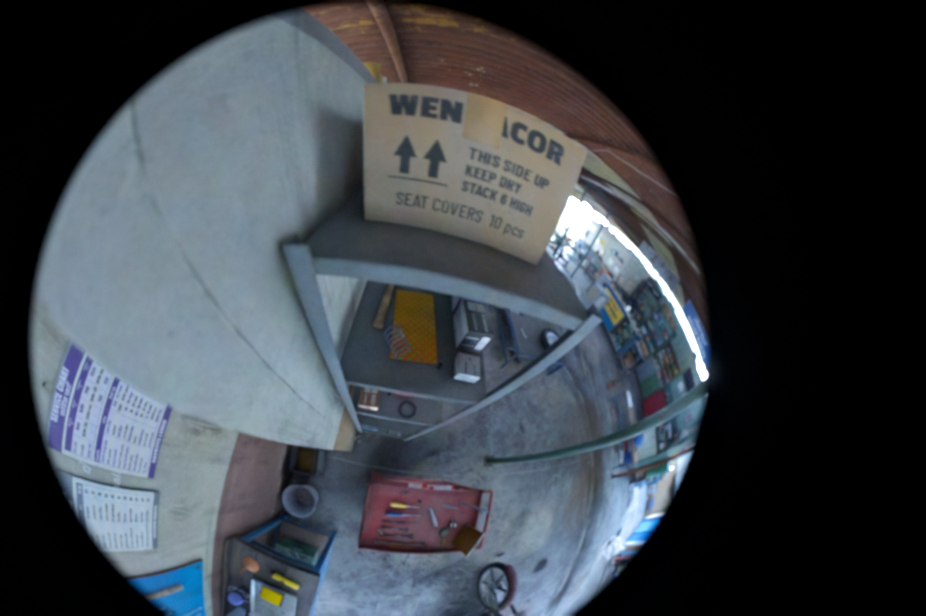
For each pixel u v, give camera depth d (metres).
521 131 0.083
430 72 0.270
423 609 0.513
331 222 0.268
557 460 1.300
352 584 0.786
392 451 1.596
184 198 0.070
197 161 0.061
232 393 0.176
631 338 1.644
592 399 1.633
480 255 0.222
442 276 0.192
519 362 2.077
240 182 0.115
